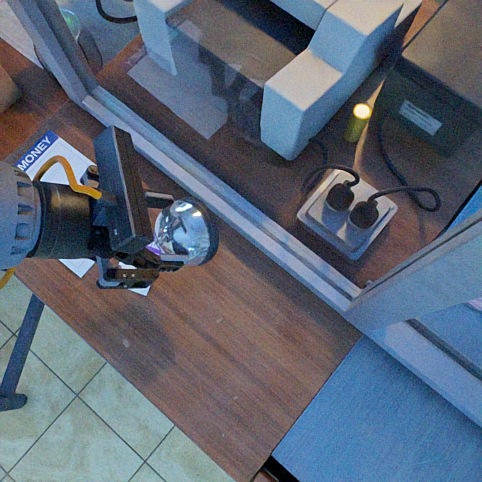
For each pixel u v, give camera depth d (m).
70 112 0.726
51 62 0.625
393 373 0.662
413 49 0.595
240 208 0.679
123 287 0.479
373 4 0.588
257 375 0.616
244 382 0.614
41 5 0.533
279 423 0.600
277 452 0.637
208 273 0.654
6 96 0.874
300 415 0.604
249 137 0.709
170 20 0.609
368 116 0.639
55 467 1.465
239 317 0.637
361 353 0.670
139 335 0.633
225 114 0.721
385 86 0.655
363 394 0.655
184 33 0.604
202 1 0.634
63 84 0.683
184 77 0.709
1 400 1.352
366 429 0.643
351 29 0.567
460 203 0.675
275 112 0.601
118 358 0.625
